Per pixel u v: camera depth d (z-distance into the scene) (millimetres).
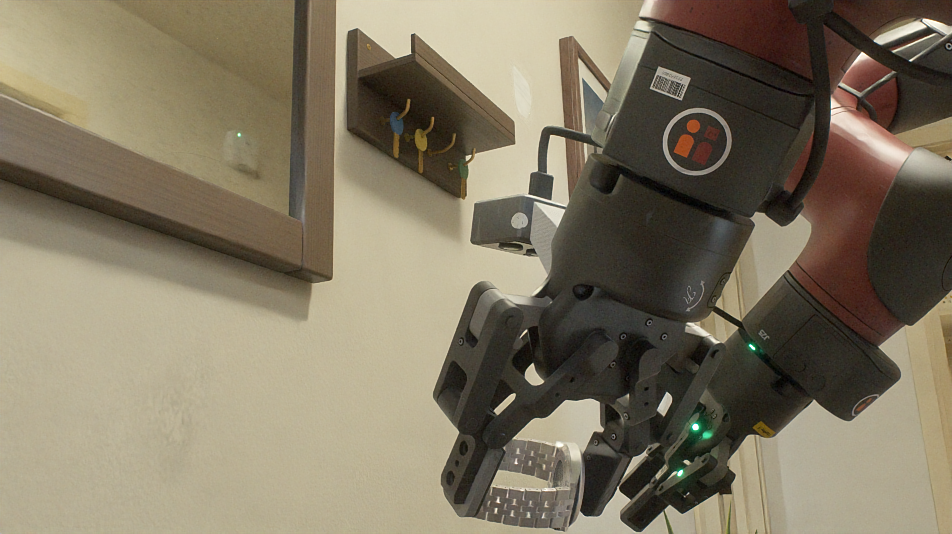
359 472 804
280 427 714
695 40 287
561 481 414
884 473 2582
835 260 588
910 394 2596
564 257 352
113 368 573
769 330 610
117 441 568
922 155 580
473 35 1199
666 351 388
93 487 546
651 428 414
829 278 588
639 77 299
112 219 591
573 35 1625
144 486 582
